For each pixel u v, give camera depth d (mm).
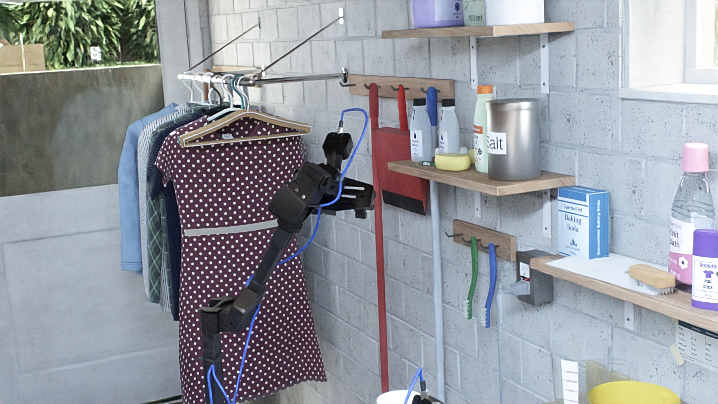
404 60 2567
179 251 3090
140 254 3344
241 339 3106
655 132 1726
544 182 1915
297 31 3238
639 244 1805
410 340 2747
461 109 2326
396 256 2760
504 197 2207
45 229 3980
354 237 3022
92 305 4120
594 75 1861
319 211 1627
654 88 1756
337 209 1679
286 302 3173
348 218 3044
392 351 2881
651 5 1779
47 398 4090
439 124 2438
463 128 2330
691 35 1811
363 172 2898
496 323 2306
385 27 2643
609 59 1815
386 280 2847
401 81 2555
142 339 4243
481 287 2348
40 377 4063
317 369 3241
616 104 1814
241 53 3806
